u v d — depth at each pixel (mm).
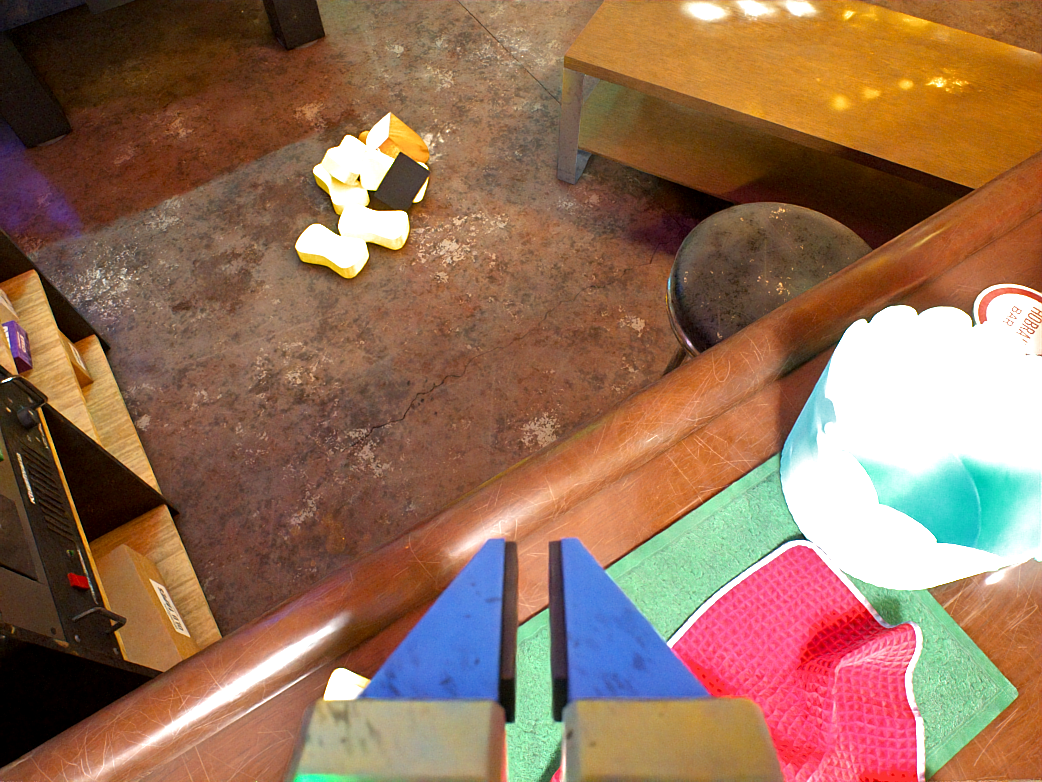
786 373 637
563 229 2117
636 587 538
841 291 654
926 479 582
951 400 578
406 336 1925
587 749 75
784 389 629
